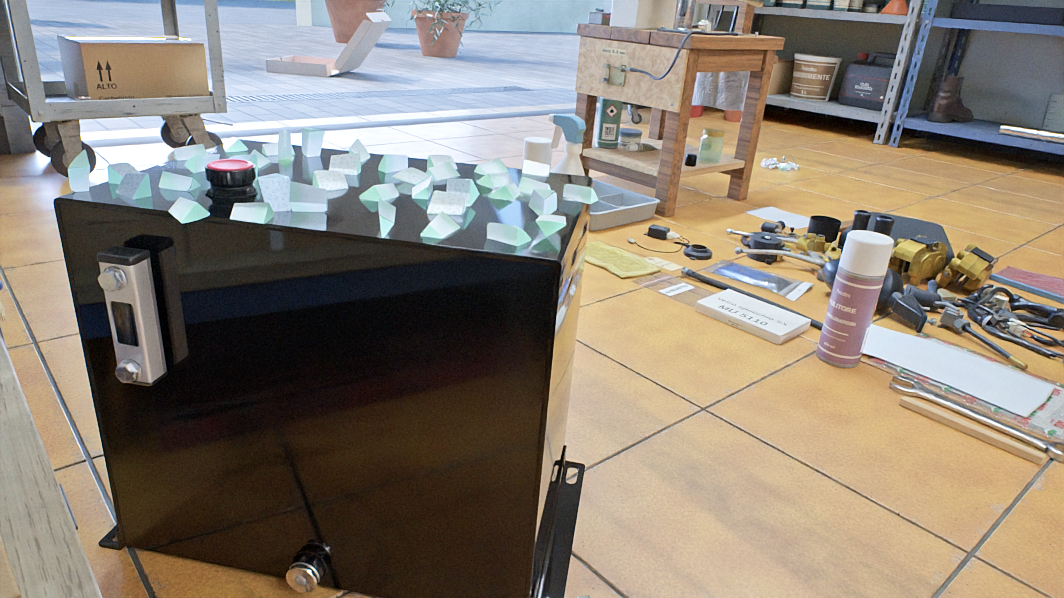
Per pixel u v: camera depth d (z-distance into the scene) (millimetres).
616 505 767
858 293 1053
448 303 500
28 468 383
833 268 1344
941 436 938
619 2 1765
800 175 2384
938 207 2096
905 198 2175
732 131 3140
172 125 2101
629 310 1253
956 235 1832
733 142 2885
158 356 552
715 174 2313
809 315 1284
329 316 523
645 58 1735
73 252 544
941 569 710
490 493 557
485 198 599
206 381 567
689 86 1690
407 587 613
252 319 536
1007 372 1102
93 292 555
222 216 510
